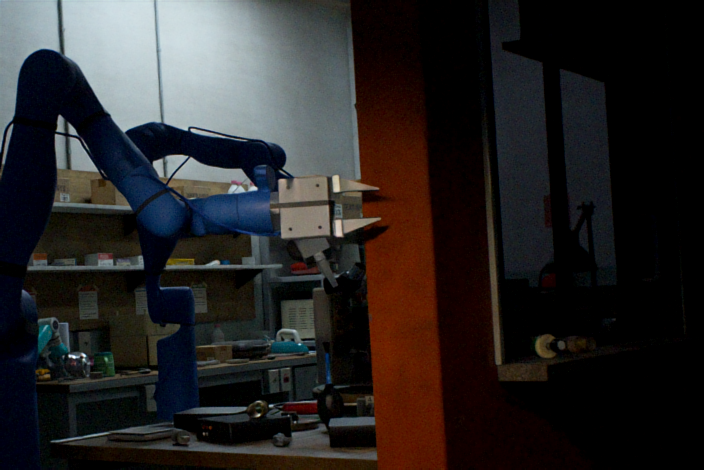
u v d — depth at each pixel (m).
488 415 1.922
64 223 5.492
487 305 1.941
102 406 5.650
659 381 2.590
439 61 1.854
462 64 1.917
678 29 2.836
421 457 1.823
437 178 1.827
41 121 1.888
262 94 6.820
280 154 2.427
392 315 1.848
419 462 1.825
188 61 6.304
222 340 6.233
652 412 2.543
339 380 2.801
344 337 2.787
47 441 5.359
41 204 1.909
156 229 1.853
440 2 1.867
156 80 6.090
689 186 2.837
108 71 5.809
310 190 1.814
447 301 1.831
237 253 6.521
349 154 7.533
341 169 7.448
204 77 6.405
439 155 1.837
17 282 1.905
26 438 1.926
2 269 1.901
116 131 1.909
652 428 2.538
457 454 1.830
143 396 4.949
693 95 2.902
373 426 2.063
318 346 2.801
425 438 1.818
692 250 2.828
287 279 6.592
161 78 6.095
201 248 6.276
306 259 2.331
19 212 1.898
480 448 1.893
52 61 1.882
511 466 1.979
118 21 5.886
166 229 1.849
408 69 1.820
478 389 1.899
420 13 1.813
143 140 2.572
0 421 1.916
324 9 7.393
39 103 1.887
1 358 1.936
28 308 1.947
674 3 2.822
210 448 2.155
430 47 1.833
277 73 6.951
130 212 5.690
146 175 1.864
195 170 6.301
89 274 5.603
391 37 1.837
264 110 6.827
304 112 7.153
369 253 1.871
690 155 2.856
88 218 5.618
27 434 1.928
